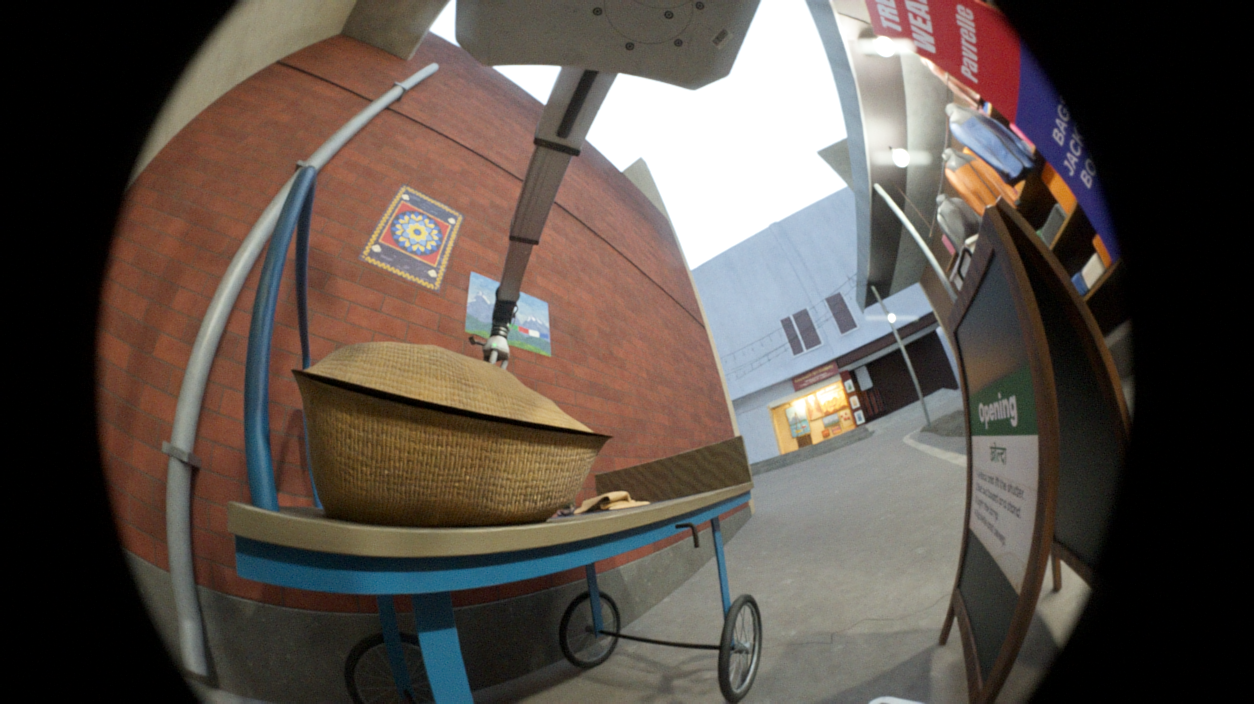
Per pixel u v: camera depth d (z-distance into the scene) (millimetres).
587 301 1790
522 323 1310
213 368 276
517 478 253
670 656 750
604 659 765
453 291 1064
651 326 2385
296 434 478
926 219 2148
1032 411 97
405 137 1008
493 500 237
